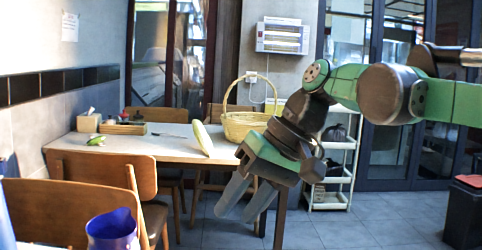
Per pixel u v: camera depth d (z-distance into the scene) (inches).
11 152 45.21
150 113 90.84
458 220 79.89
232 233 89.28
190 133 73.46
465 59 9.79
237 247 82.28
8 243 19.87
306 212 104.77
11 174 45.19
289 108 14.49
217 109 98.92
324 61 13.71
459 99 8.85
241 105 98.71
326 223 97.50
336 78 12.81
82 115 67.91
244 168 13.94
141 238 49.52
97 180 47.32
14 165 46.08
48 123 57.48
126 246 21.39
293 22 101.14
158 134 69.29
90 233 22.24
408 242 85.74
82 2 68.47
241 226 93.60
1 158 19.83
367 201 114.74
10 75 43.75
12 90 44.79
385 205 111.37
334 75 12.99
